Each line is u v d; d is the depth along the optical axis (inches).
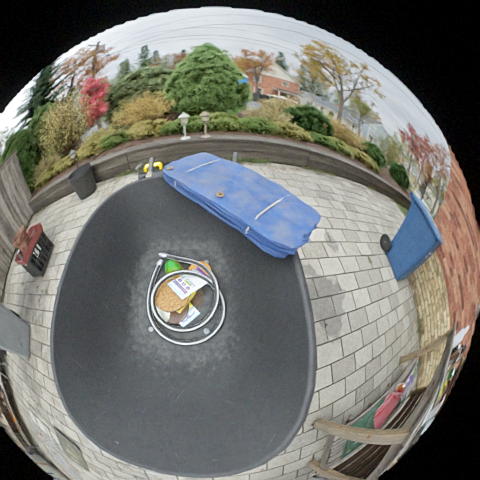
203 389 17.48
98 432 7.68
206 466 6.96
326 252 50.88
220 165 21.97
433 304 21.21
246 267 24.60
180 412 14.22
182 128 77.13
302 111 77.99
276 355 15.46
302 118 82.75
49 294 42.18
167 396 16.22
